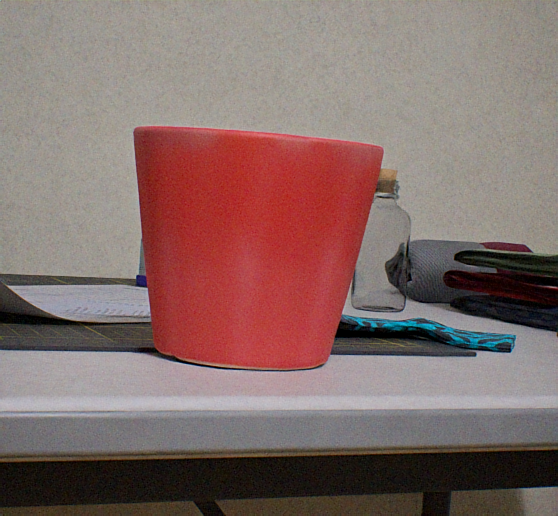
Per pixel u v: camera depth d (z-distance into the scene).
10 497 0.429
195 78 1.030
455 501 1.153
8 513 0.986
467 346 0.600
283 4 1.058
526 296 0.765
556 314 0.751
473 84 1.138
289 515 1.085
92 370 0.441
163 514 1.038
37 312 0.568
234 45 1.042
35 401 0.374
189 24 1.025
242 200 0.451
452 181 1.134
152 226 0.477
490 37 1.142
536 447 0.448
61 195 0.990
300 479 0.473
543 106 1.170
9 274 0.919
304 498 1.090
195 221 0.458
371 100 1.097
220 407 0.397
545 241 1.178
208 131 0.450
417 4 1.110
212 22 1.033
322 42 1.075
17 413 0.370
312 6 1.069
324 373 0.475
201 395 0.399
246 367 0.468
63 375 0.424
